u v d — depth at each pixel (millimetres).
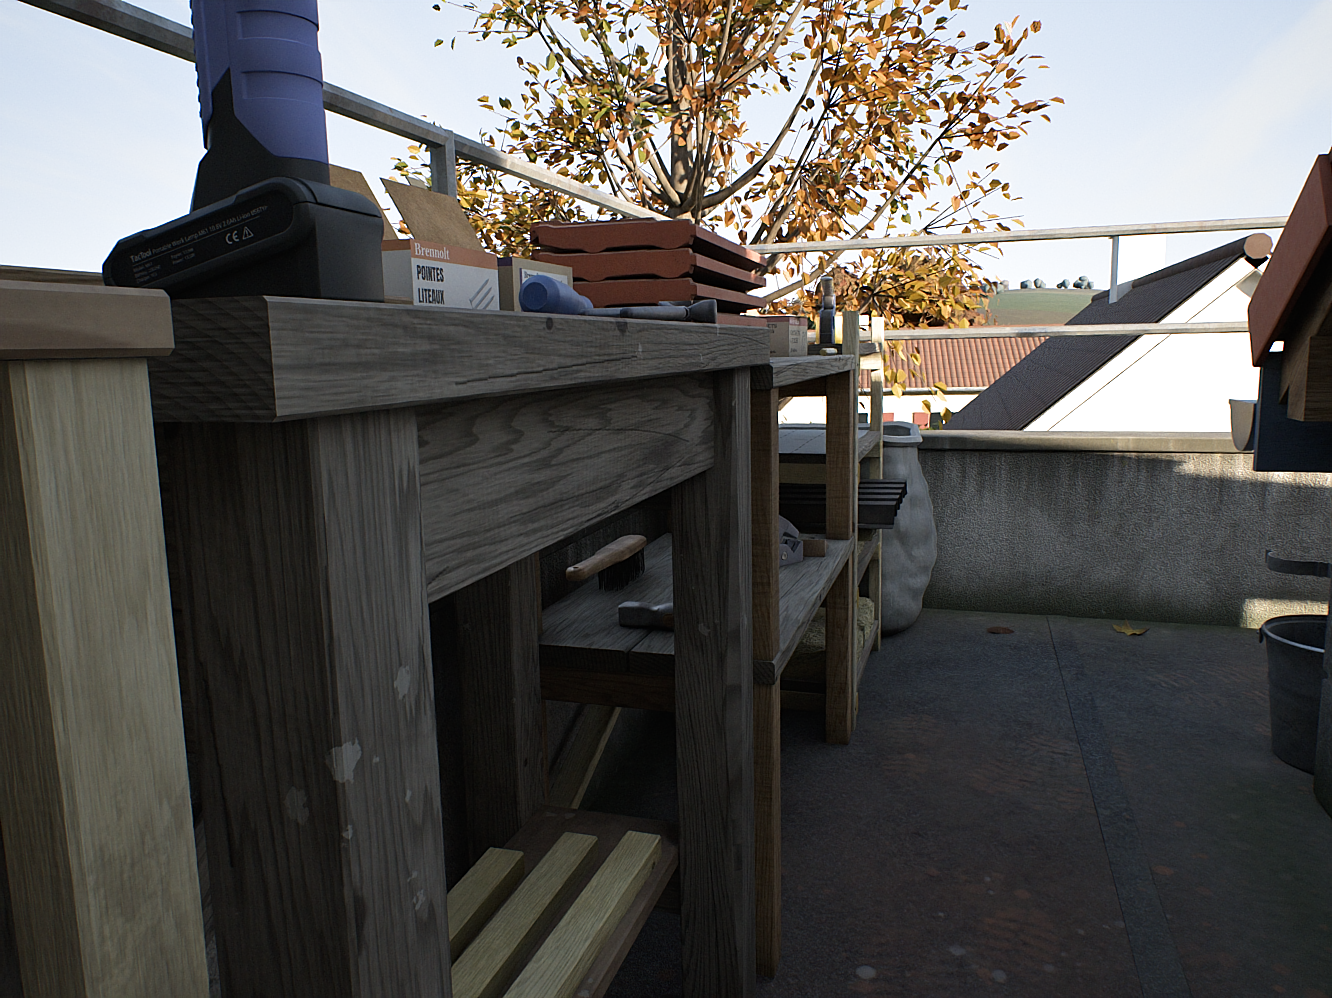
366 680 379
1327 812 1533
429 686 424
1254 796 1596
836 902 1319
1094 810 1560
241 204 330
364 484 375
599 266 1111
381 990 394
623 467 717
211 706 379
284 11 331
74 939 252
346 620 366
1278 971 1157
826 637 1815
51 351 231
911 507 2440
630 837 1018
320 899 377
